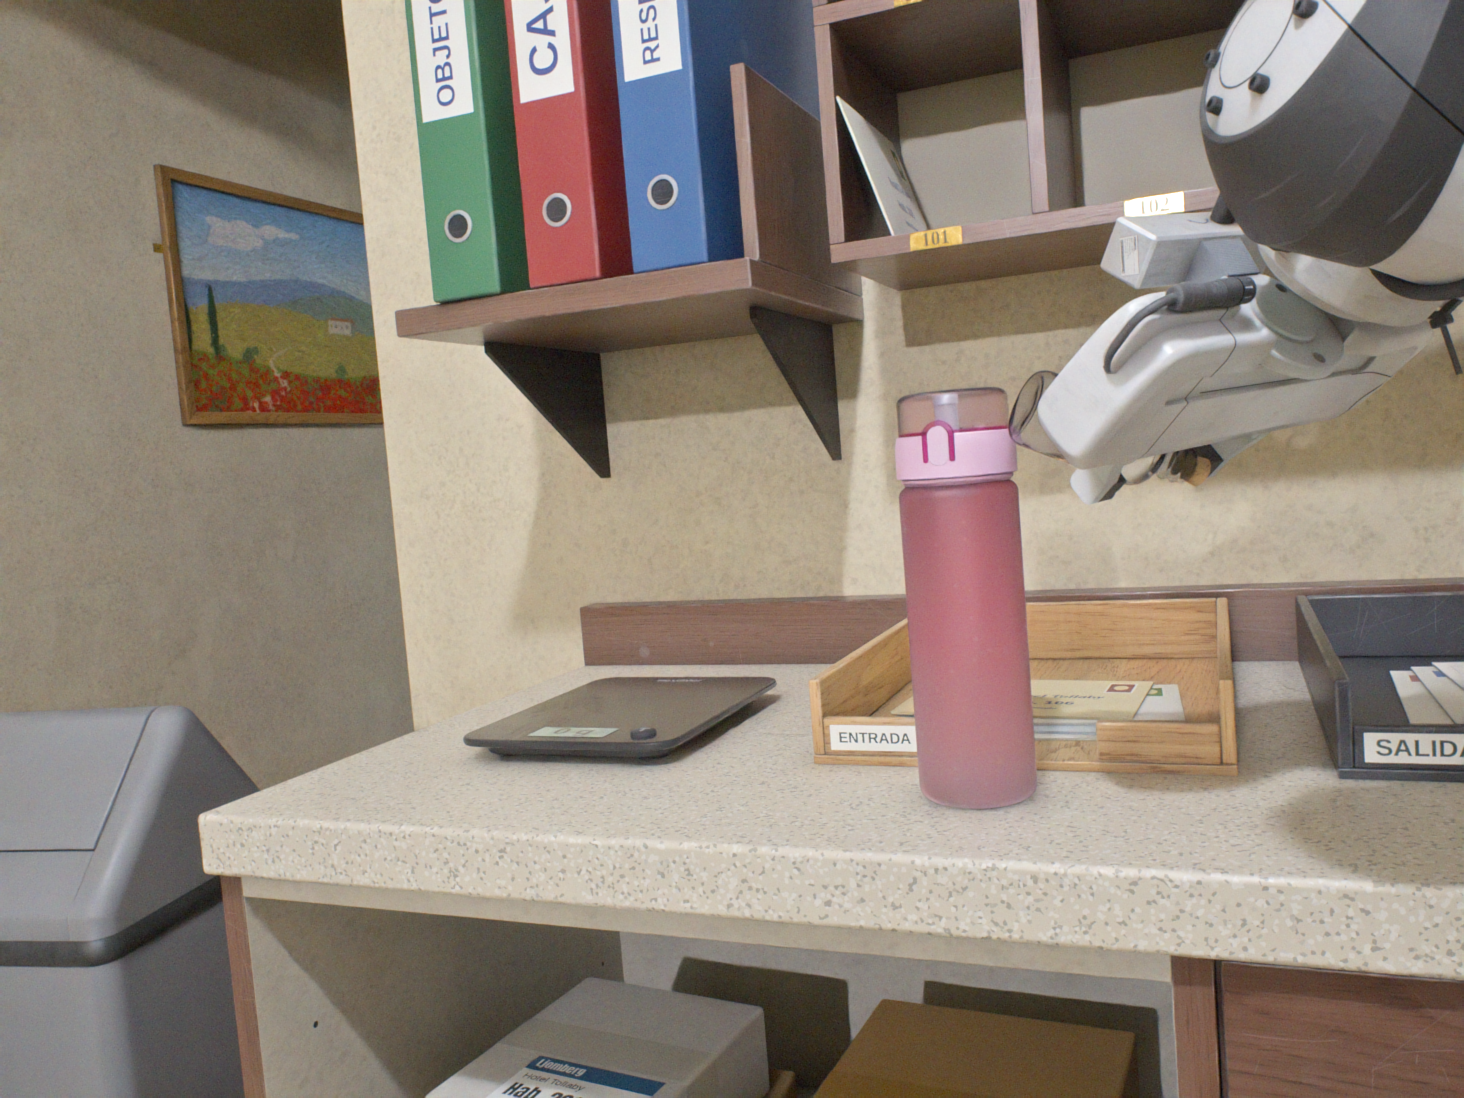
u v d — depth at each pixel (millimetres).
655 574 1199
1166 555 1009
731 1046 866
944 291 1060
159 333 2780
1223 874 512
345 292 3374
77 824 1361
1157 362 465
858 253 872
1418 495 933
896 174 975
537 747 795
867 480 1104
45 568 2482
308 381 3219
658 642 1167
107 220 2663
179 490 2812
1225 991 528
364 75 1277
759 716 897
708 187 842
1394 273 361
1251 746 707
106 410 2637
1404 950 486
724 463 1158
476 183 894
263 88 3126
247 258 3035
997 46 945
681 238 842
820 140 988
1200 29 943
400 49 1256
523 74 873
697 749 809
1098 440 491
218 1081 1454
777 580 1148
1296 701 810
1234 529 986
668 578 1194
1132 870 526
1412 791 601
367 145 1284
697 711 848
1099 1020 1029
